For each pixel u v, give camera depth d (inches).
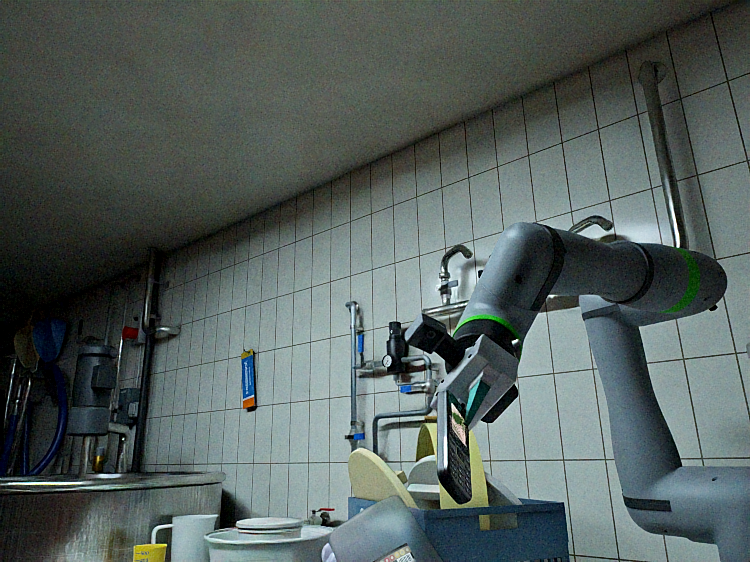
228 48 68.47
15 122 82.49
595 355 46.98
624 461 44.29
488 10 63.39
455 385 27.67
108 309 144.48
